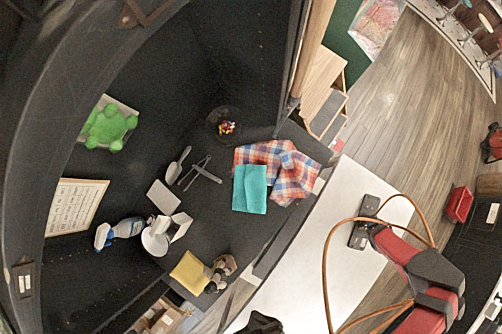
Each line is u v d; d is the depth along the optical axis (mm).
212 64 514
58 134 58
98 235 398
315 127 1089
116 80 288
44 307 125
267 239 613
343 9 714
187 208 630
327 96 1115
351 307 544
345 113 1313
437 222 1460
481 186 1372
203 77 551
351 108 1616
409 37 1735
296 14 191
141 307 424
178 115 570
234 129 661
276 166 630
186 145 657
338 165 612
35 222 55
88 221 384
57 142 59
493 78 1691
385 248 353
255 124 662
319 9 157
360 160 1558
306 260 575
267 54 295
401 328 146
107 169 403
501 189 1040
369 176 605
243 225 621
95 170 361
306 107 872
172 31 329
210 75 576
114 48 64
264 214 624
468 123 1587
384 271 1422
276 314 549
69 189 280
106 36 55
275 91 411
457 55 1722
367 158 1559
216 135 659
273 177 628
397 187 1521
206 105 674
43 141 50
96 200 387
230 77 520
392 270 1419
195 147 655
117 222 573
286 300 557
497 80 1690
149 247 568
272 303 556
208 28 326
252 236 615
